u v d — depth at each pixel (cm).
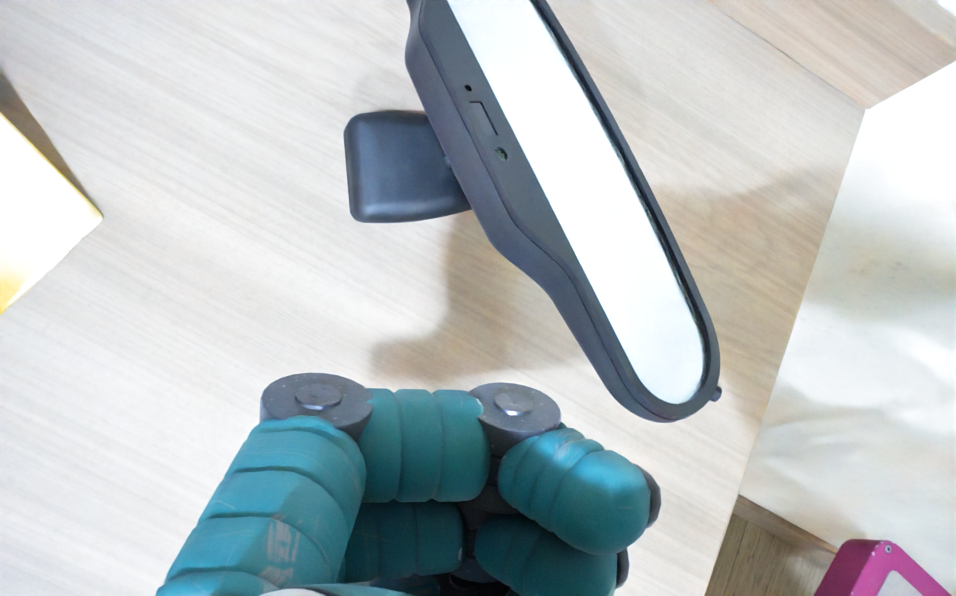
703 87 49.2
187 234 38.5
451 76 33.7
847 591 51.1
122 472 35.9
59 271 36.6
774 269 48.4
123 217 37.8
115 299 37.1
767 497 136.5
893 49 48.0
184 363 37.5
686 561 43.4
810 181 50.4
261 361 38.5
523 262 33.4
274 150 40.5
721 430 45.4
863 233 67.2
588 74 38.9
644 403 31.4
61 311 36.3
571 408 42.9
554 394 42.8
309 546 10.0
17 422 35.0
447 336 41.6
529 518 12.9
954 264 66.0
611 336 31.9
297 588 8.0
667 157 47.5
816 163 50.8
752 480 132.0
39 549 34.4
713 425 45.3
